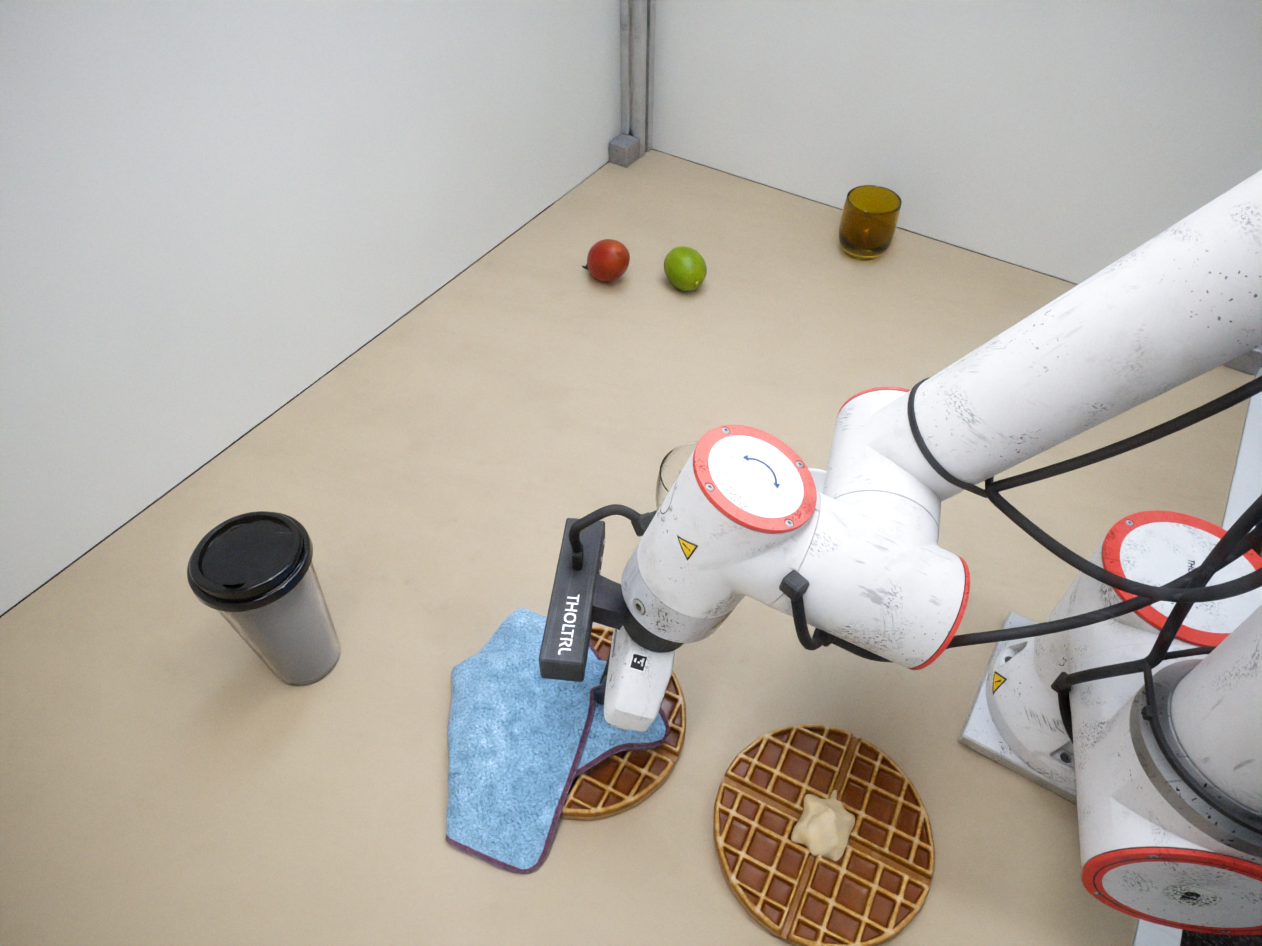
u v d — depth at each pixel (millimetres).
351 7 873
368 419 1004
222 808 699
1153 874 503
